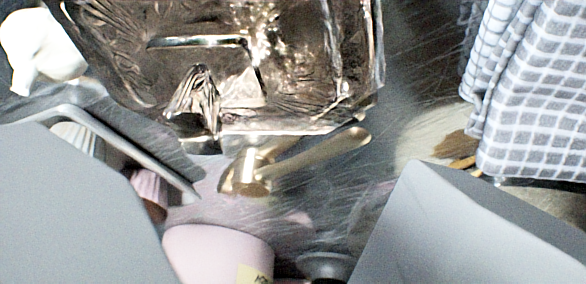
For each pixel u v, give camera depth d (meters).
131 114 0.464
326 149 0.395
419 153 0.456
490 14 0.291
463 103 0.391
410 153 0.458
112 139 0.474
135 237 0.050
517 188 0.459
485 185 0.102
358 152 0.468
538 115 0.292
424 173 0.103
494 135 0.300
